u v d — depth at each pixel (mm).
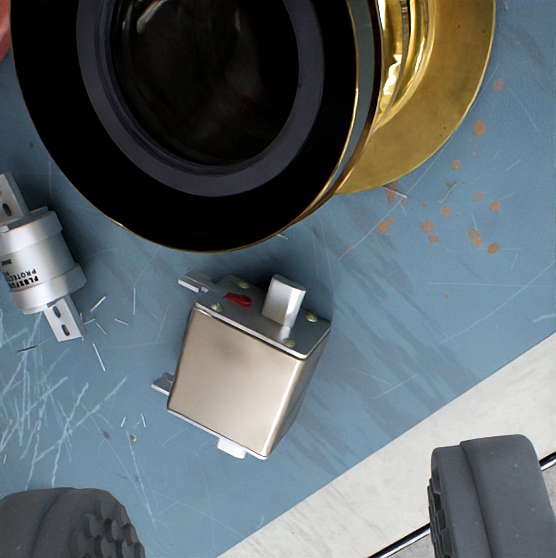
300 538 379
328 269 304
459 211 277
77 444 394
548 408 304
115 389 369
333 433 339
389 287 299
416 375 313
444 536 87
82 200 326
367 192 284
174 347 346
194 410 320
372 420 330
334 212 292
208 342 301
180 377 314
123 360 359
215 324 296
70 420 388
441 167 271
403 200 281
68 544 92
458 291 291
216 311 295
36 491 100
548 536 81
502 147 262
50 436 398
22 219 317
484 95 256
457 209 276
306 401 336
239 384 306
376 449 336
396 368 314
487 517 84
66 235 337
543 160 260
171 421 367
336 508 363
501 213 272
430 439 328
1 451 416
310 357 298
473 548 82
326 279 306
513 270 280
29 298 321
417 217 283
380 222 288
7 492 430
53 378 378
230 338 297
